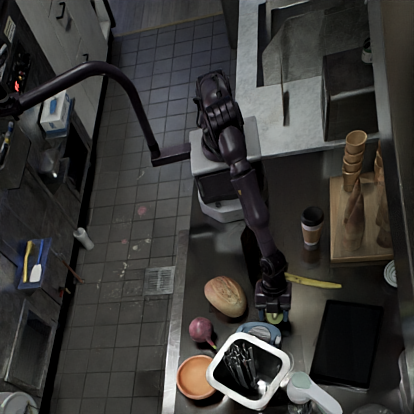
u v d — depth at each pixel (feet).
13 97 2.982
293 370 3.388
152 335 7.350
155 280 7.777
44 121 7.066
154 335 7.342
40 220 7.025
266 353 3.000
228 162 2.585
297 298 3.622
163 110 9.453
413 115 1.524
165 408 3.700
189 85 9.579
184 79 9.682
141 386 7.022
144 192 8.663
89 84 9.056
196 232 4.120
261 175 3.733
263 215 2.725
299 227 3.891
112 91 10.055
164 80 9.814
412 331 1.301
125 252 8.177
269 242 2.859
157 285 7.722
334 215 3.780
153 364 7.131
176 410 3.468
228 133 2.487
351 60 3.856
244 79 4.774
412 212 1.380
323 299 3.568
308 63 4.431
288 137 4.325
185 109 9.317
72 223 7.741
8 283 6.193
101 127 9.681
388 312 3.404
